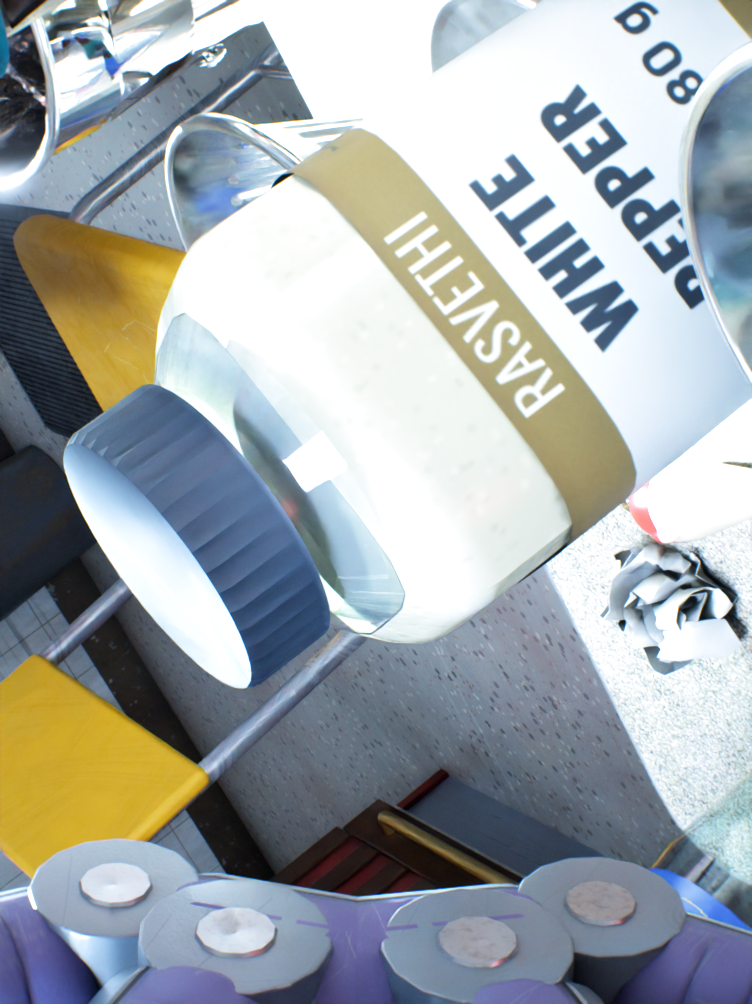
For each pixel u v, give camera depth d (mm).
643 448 431
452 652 3318
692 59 450
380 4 659
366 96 703
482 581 421
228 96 2171
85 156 3288
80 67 528
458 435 419
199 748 5114
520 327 426
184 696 4912
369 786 4141
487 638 3163
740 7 456
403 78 676
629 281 434
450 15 608
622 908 243
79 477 439
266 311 418
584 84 443
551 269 431
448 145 433
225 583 410
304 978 230
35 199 3608
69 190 3442
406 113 437
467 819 3569
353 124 563
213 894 243
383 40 671
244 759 4819
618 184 439
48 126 533
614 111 443
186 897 242
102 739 2013
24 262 2085
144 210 3225
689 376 434
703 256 406
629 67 446
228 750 1910
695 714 790
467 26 606
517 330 426
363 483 417
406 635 452
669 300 435
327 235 424
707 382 436
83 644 4953
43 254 2020
